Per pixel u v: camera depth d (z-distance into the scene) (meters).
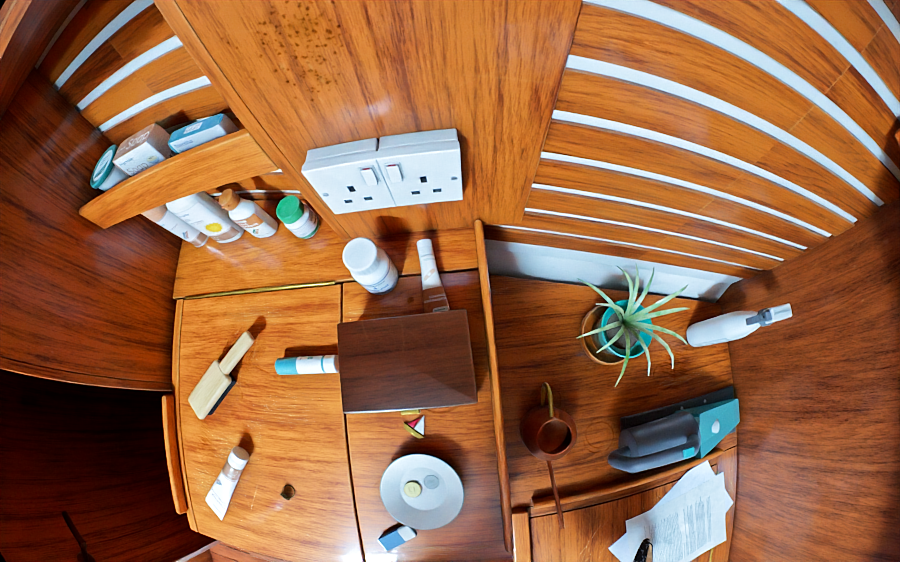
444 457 0.382
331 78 0.196
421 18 0.161
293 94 0.202
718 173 0.286
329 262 0.460
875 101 0.090
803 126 0.174
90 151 0.232
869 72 0.075
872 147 0.135
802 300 0.389
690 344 0.612
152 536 0.285
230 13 0.119
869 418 0.196
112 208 0.251
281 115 0.219
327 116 0.233
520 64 0.204
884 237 0.191
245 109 0.202
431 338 0.363
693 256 0.510
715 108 0.212
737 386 0.573
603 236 0.494
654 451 0.462
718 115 0.213
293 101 0.208
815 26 0.086
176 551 0.297
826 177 0.211
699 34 0.152
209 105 0.266
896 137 0.088
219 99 0.259
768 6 0.097
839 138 0.156
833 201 0.238
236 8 0.117
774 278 0.464
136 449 0.496
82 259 0.240
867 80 0.083
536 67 0.207
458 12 0.159
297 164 0.285
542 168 0.355
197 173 0.255
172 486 0.323
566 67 0.220
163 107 0.251
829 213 0.262
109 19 0.099
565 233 0.507
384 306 0.440
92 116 0.208
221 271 0.460
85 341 0.236
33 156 0.117
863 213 0.221
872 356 0.215
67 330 0.203
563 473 0.552
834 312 0.309
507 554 0.338
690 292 0.650
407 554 0.339
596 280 0.665
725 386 0.584
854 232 0.255
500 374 0.613
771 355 0.470
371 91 0.216
